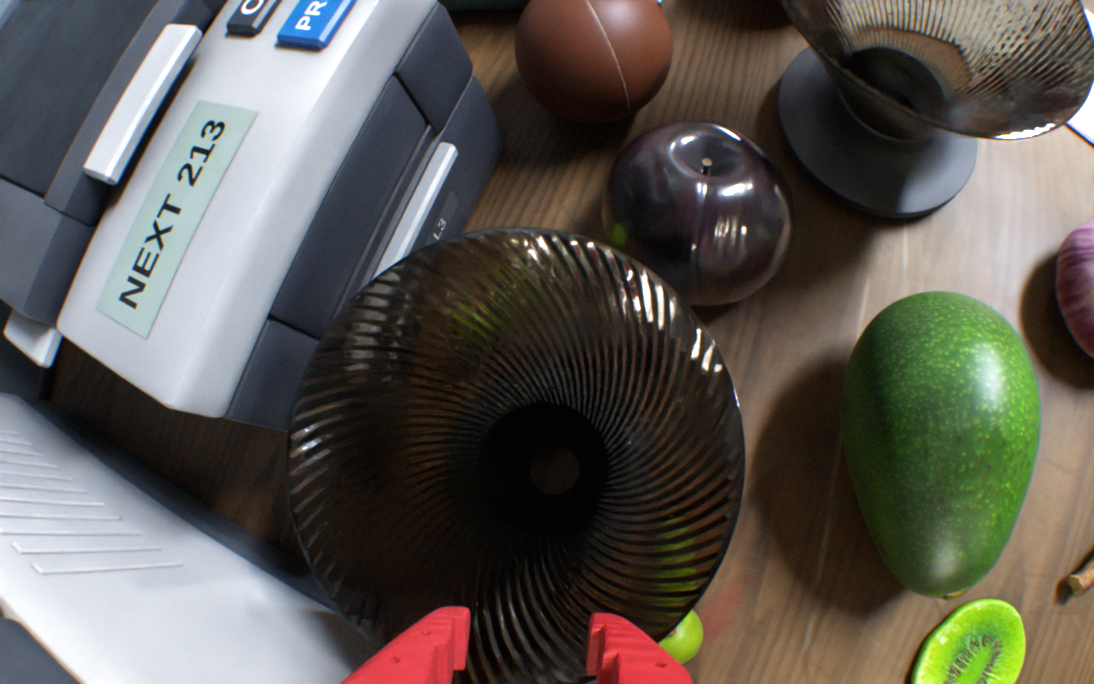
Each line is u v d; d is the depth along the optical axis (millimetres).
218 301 146
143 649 123
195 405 150
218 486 270
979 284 223
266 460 268
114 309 151
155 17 159
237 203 149
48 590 123
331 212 177
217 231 148
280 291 170
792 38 261
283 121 151
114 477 232
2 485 159
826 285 236
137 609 140
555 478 242
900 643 203
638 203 198
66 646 107
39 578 125
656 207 193
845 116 221
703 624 220
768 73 259
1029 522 201
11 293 148
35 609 111
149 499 229
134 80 154
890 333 180
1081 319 190
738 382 236
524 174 271
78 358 306
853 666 205
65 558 143
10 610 108
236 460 271
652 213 195
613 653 98
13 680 84
